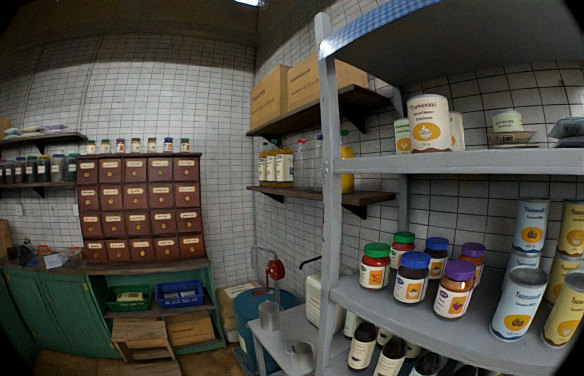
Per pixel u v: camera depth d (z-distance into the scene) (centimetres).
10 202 55.1
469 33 25.6
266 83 107.7
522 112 29.9
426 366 25.9
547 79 19.9
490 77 36.4
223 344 128.1
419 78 53.2
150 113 131.1
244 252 174.3
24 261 45.8
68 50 79.3
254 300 116.8
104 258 91.3
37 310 43.7
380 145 74.6
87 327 69.1
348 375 41.9
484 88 39.0
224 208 165.3
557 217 21.3
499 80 34.1
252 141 177.2
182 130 145.8
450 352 19.0
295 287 127.3
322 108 45.5
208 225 158.2
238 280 170.8
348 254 89.4
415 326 26.8
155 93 131.7
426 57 40.5
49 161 83.8
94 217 89.4
